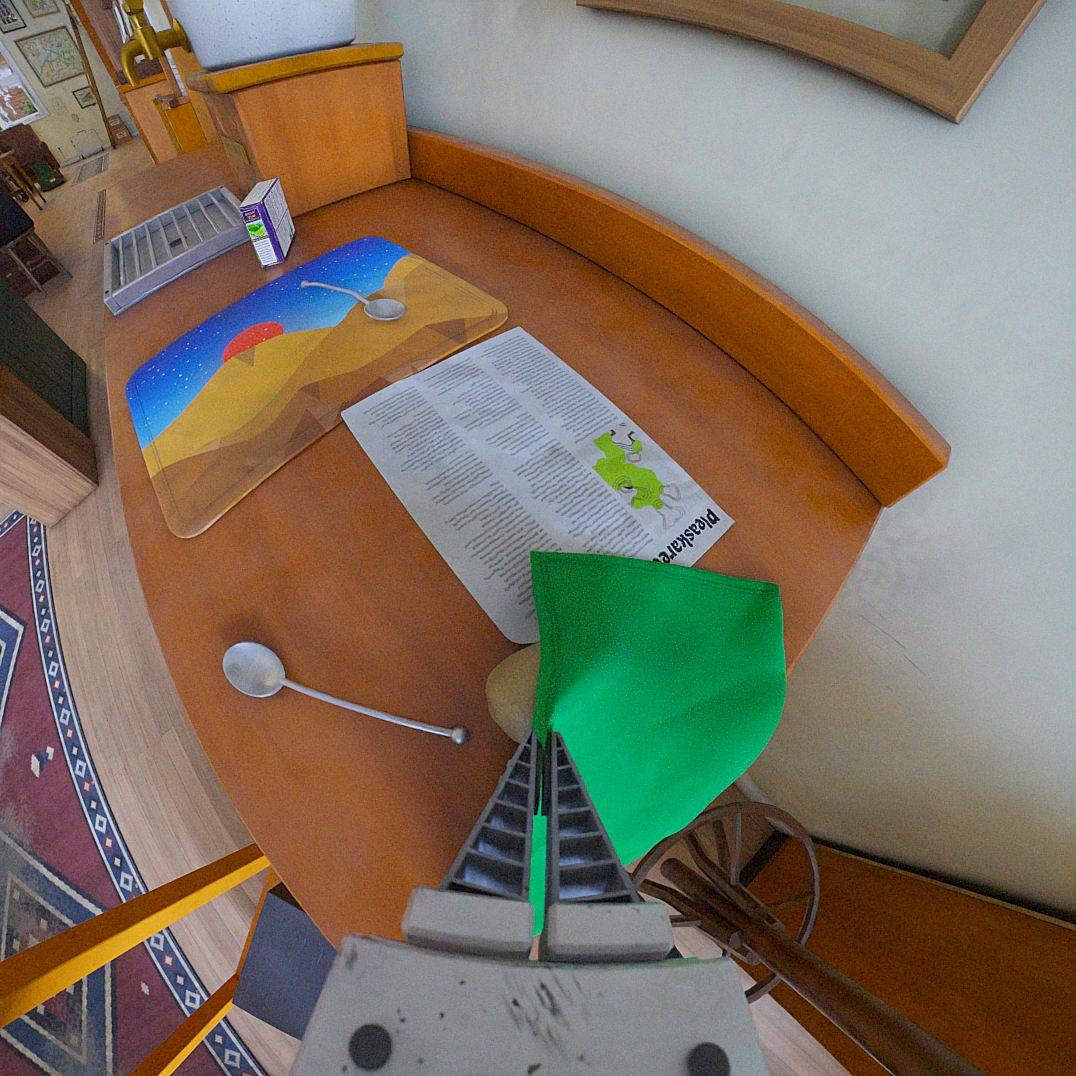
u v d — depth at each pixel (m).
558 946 0.055
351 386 0.251
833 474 0.261
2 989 0.115
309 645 0.188
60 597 0.948
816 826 0.716
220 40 0.194
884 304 0.200
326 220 0.369
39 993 0.136
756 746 0.186
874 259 0.186
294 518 0.214
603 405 0.261
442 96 0.340
